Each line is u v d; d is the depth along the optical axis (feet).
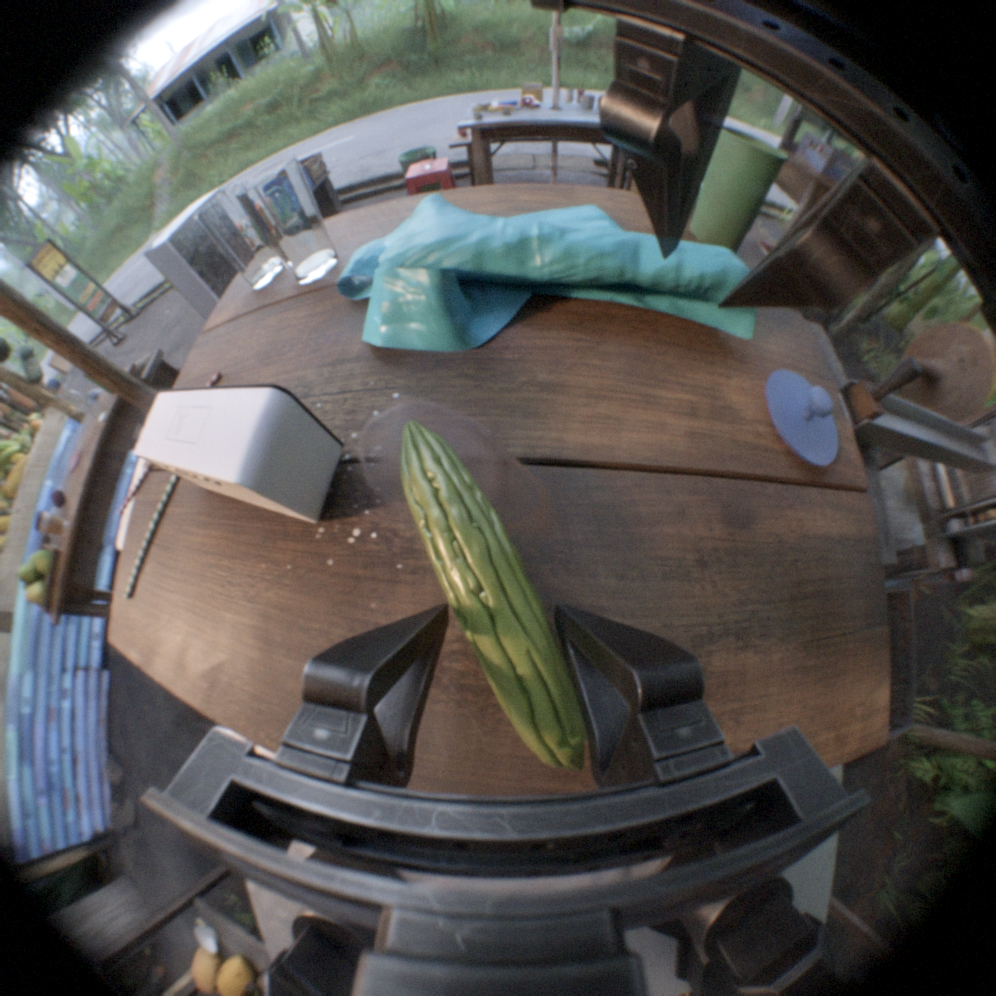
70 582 1.518
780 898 0.370
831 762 0.312
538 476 0.559
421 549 0.545
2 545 1.744
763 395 0.557
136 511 0.688
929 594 2.200
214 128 12.953
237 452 0.376
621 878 0.712
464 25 10.382
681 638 0.452
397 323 0.615
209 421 0.407
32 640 2.039
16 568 1.935
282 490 0.444
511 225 0.547
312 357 0.723
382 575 0.539
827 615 0.406
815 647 0.395
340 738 0.181
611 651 0.250
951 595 1.963
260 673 0.506
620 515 0.524
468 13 10.180
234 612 0.548
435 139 7.874
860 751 0.297
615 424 0.572
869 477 0.683
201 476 0.429
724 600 0.457
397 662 0.267
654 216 0.272
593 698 0.308
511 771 0.423
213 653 0.526
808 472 0.494
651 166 0.197
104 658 3.622
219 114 12.341
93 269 19.012
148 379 2.314
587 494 0.541
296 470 0.470
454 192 0.941
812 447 0.477
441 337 0.621
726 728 0.390
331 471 0.569
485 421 0.602
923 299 2.484
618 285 0.666
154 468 0.728
